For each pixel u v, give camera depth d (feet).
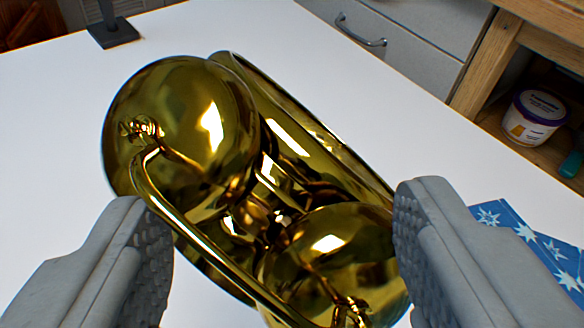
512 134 2.965
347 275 0.346
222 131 0.336
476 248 0.228
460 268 0.219
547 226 1.523
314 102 1.867
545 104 2.868
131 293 0.259
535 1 1.853
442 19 2.444
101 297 0.215
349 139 1.729
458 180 1.634
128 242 0.261
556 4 1.798
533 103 2.862
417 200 0.285
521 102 2.856
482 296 0.200
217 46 2.087
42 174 1.458
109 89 1.791
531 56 3.640
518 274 0.209
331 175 0.408
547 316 0.184
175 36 2.110
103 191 1.436
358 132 1.763
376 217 0.366
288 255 0.349
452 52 2.495
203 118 0.338
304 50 2.139
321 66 2.059
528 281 0.205
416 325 0.279
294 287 0.345
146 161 0.296
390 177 1.609
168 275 0.338
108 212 0.288
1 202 1.367
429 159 1.696
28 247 1.271
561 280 1.354
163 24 2.173
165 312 1.180
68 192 1.419
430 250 0.241
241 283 0.264
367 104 1.895
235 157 0.342
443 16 2.430
